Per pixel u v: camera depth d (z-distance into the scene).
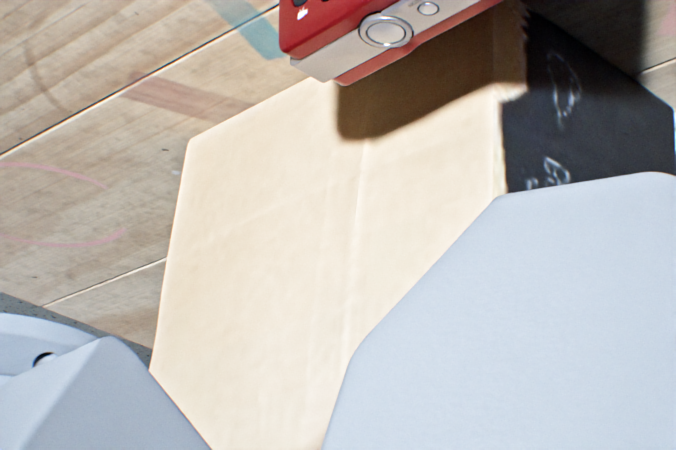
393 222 0.333
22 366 0.588
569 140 0.341
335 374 0.326
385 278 0.326
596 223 0.094
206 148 0.418
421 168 0.334
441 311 0.091
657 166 0.373
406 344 0.089
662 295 0.080
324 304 0.339
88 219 0.490
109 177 0.459
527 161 0.325
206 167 0.414
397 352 0.088
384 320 0.094
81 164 0.451
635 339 0.076
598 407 0.071
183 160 0.444
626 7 0.351
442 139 0.333
